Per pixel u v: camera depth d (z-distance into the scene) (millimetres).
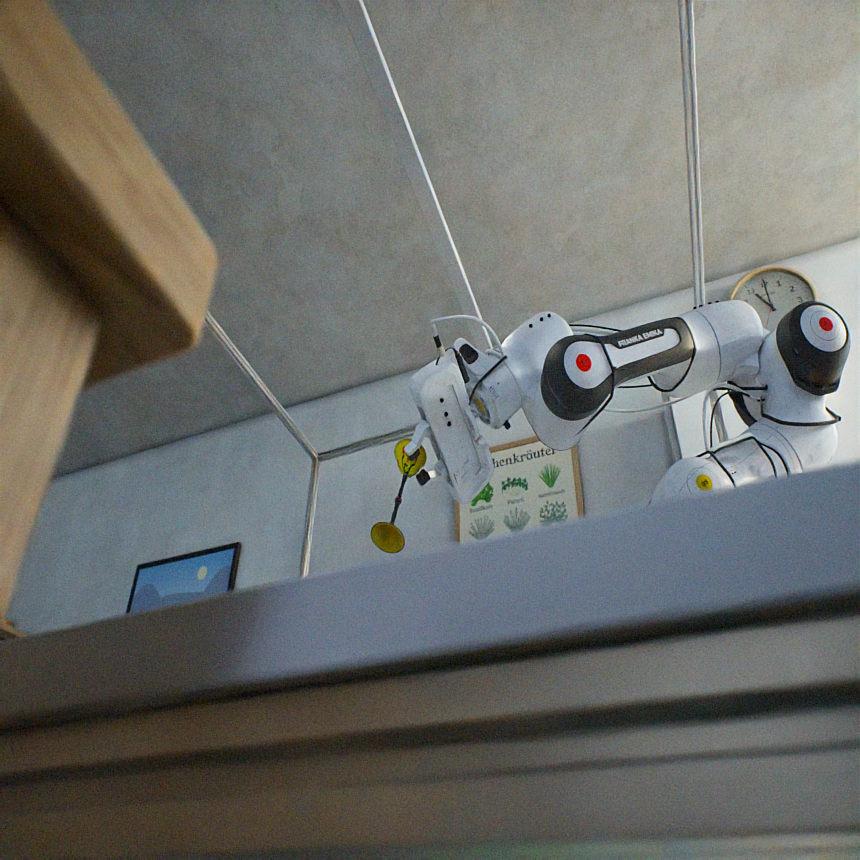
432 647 214
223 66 1938
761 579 182
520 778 194
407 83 1963
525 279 2505
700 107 1995
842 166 2126
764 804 167
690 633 193
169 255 176
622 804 180
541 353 994
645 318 2531
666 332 951
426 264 2464
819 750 168
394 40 1873
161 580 2902
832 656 176
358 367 2894
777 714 184
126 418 3204
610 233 2341
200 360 2885
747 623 189
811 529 182
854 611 178
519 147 2106
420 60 1912
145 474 3313
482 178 2192
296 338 2770
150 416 3188
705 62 1896
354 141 2104
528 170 2166
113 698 263
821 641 178
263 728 239
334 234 2373
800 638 181
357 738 223
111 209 157
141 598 2901
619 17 1813
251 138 2105
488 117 2035
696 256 1388
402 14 1821
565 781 189
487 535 2354
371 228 2350
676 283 2501
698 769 177
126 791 265
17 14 139
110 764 262
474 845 192
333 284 2547
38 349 154
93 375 197
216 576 2783
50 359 157
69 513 3417
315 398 3058
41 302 157
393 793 208
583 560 206
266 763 244
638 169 2153
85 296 171
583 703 197
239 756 245
